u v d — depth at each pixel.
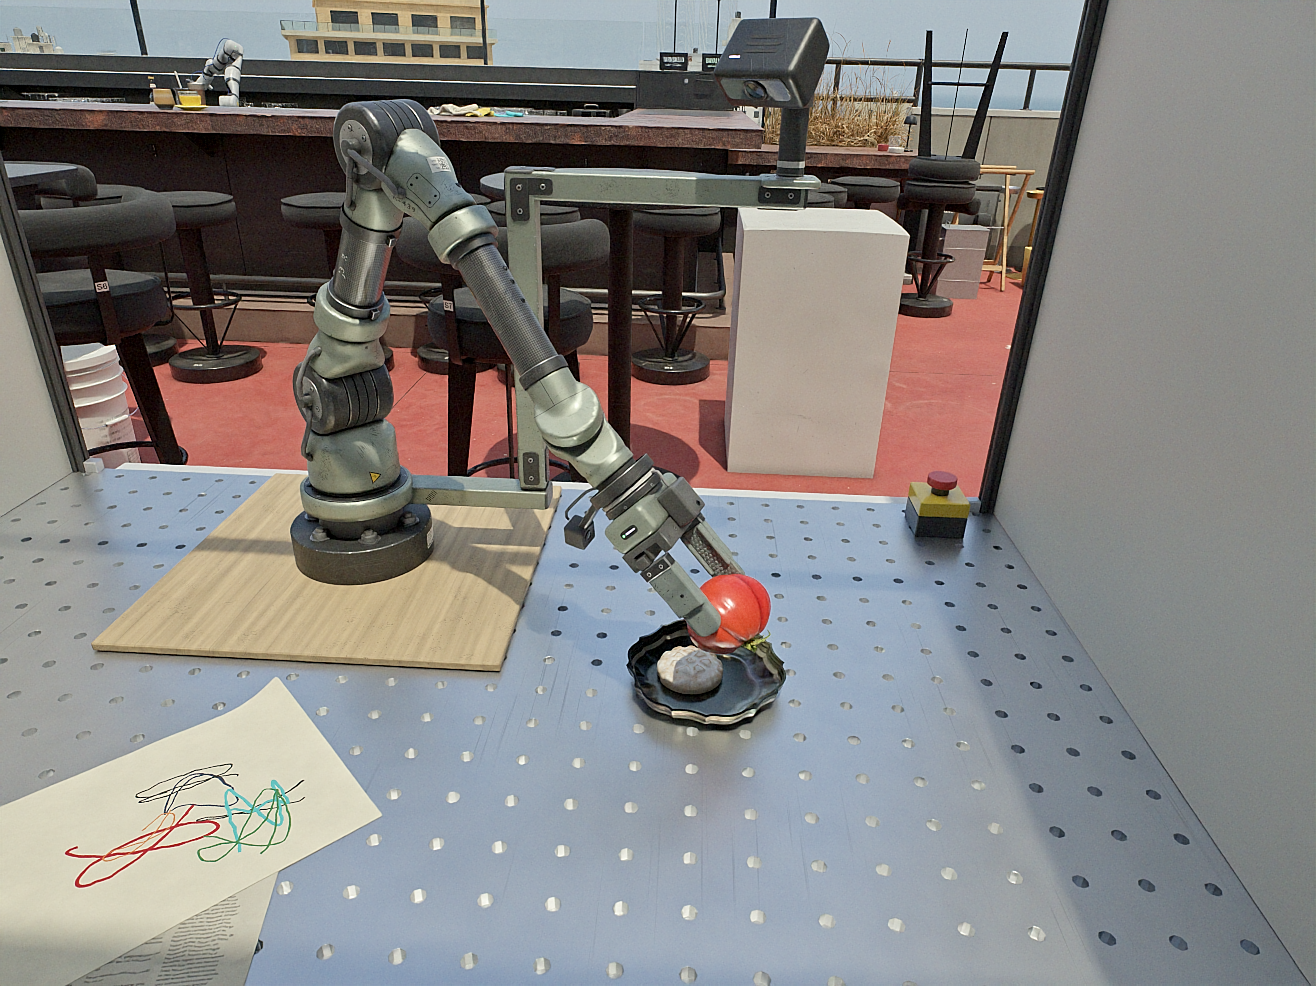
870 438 3.050
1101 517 0.934
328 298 0.898
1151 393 0.845
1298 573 0.633
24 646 0.917
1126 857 0.700
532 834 0.706
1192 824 0.734
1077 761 0.799
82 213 1.947
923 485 1.216
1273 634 0.656
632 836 0.707
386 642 0.920
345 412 0.964
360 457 1.000
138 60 6.310
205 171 4.359
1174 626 0.788
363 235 0.832
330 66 6.260
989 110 6.431
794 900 0.656
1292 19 0.666
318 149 4.283
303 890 0.653
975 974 0.605
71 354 2.613
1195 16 0.798
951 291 5.800
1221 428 0.732
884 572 1.101
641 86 6.074
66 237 1.930
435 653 0.905
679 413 3.676
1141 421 0.861
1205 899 0.666
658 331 4.340
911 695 0.880
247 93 6.472
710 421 3.599
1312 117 0.639
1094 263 0.977
